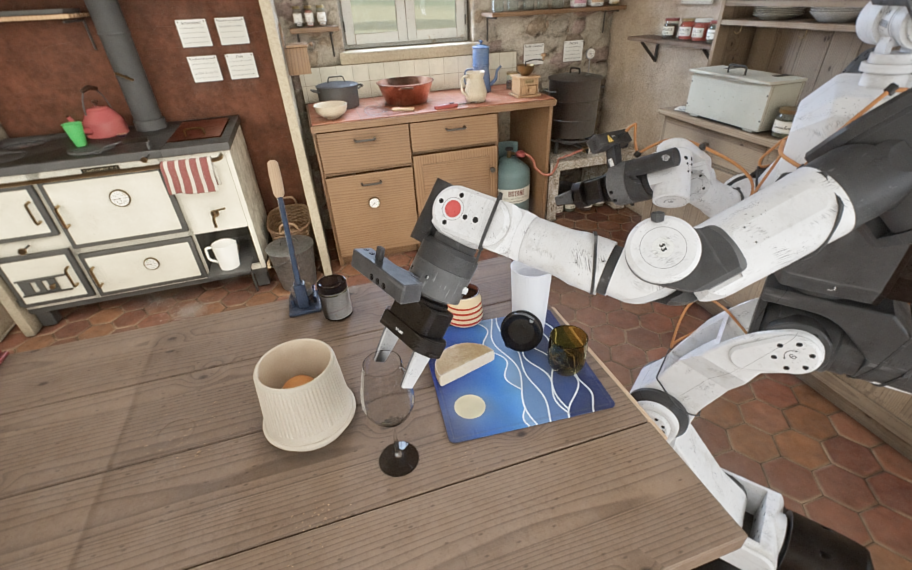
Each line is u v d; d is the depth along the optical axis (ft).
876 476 5.042
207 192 7.343
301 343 2.750
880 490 4.904
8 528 2.322
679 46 8.846
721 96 6.451
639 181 2.923
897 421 5.110
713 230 1.625
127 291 8.013
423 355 2.047
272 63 8.855
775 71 7.057
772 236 1.593
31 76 7.857
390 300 3.922
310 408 2.480
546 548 2.138
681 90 9.063
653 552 2.105
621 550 2.118
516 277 3.114
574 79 9.561
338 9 9.113
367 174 8.543
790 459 5.272
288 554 2.161
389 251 9.725
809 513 4.729
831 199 1.557
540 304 3.199
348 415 2.734
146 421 2.887
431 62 9.703
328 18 8.811
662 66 9.365
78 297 7.806
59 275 7.496
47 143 7.684
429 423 2.783
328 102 8.280
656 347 6.986
